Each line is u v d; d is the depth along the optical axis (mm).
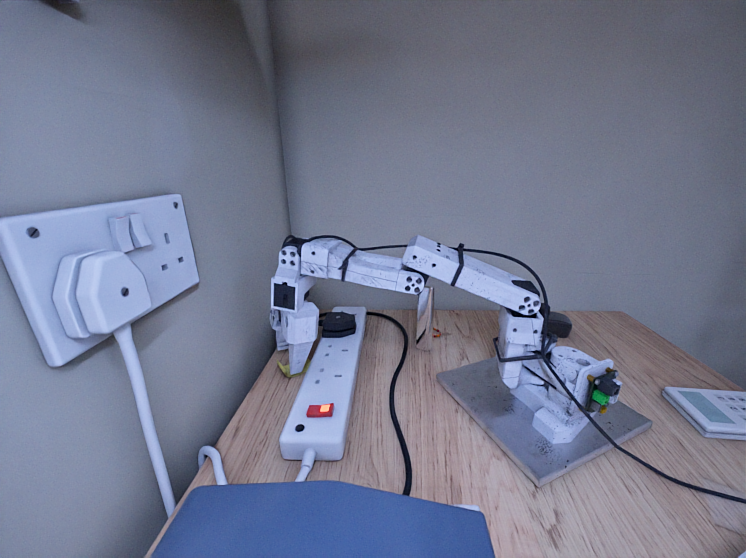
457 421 354
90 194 211
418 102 548
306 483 174
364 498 170
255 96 463
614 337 524
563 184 588
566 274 649
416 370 442
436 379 420
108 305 190
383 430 342
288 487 173
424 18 506
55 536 188
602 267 642
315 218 621
